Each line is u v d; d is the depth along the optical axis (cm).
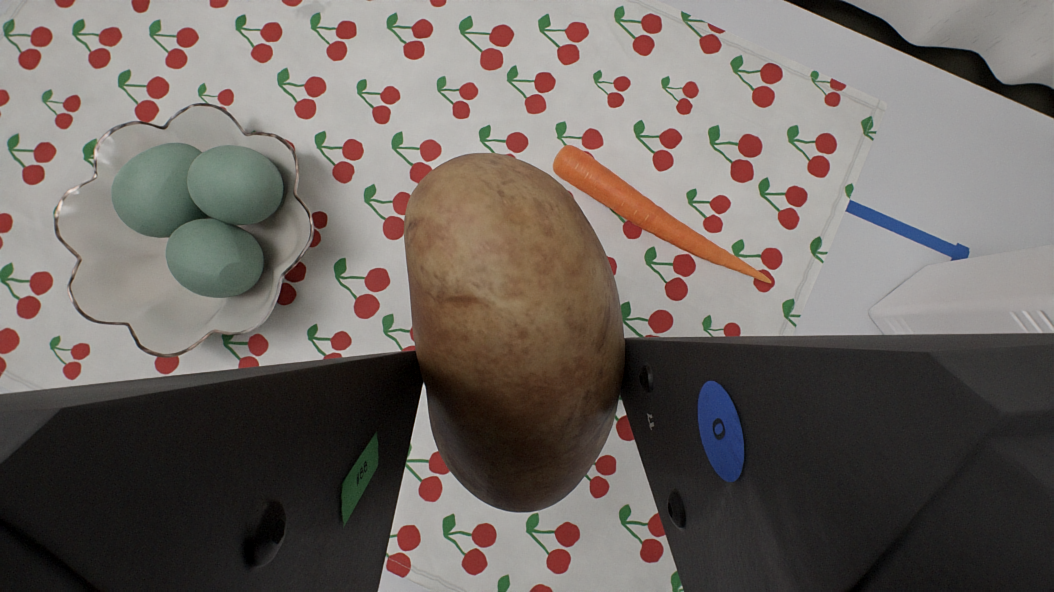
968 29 38.7
